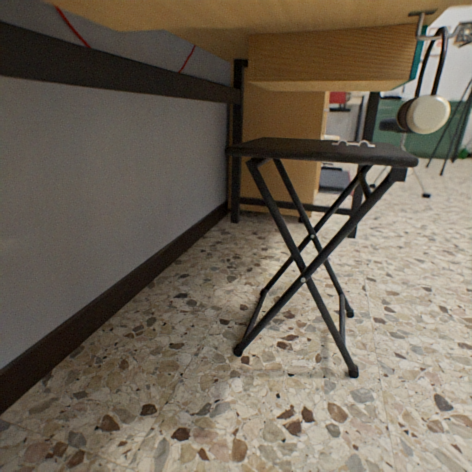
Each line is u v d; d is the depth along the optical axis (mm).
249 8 291
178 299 913
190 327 795
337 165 3491
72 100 630
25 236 569
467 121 3948
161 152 983
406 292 979
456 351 737
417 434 543
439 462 502
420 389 631
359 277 1063
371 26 802
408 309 892
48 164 595
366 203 511
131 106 811
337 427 549
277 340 757
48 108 581
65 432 530
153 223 992
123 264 867
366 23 778
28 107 544
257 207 1606
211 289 969
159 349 718
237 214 1534
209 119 1316
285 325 812
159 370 660
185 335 766
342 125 4791
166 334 767
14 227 546
